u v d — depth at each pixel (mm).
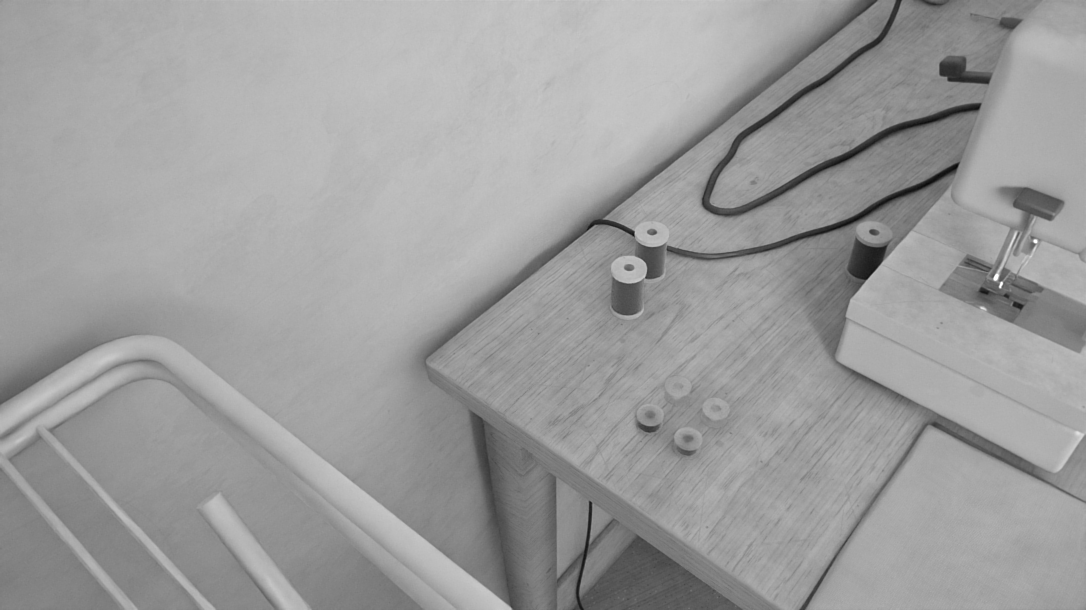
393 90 579
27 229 434
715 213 827
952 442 633
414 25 567
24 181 422
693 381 686
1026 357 593
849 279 761
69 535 388
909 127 919
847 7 1111
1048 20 491
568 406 673
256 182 528
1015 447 613
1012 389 587
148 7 429
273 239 559
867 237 729
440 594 350
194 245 515
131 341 470
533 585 936
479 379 695
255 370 601
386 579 878
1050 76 485
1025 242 598
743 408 665
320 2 504
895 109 944
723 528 594
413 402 768
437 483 867
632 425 658
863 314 638
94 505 547
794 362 696
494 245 752
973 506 597
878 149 893
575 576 1284
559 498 1130
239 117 498
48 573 544
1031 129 508
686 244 800
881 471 621
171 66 453
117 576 591
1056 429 582
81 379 460
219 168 503
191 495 609
